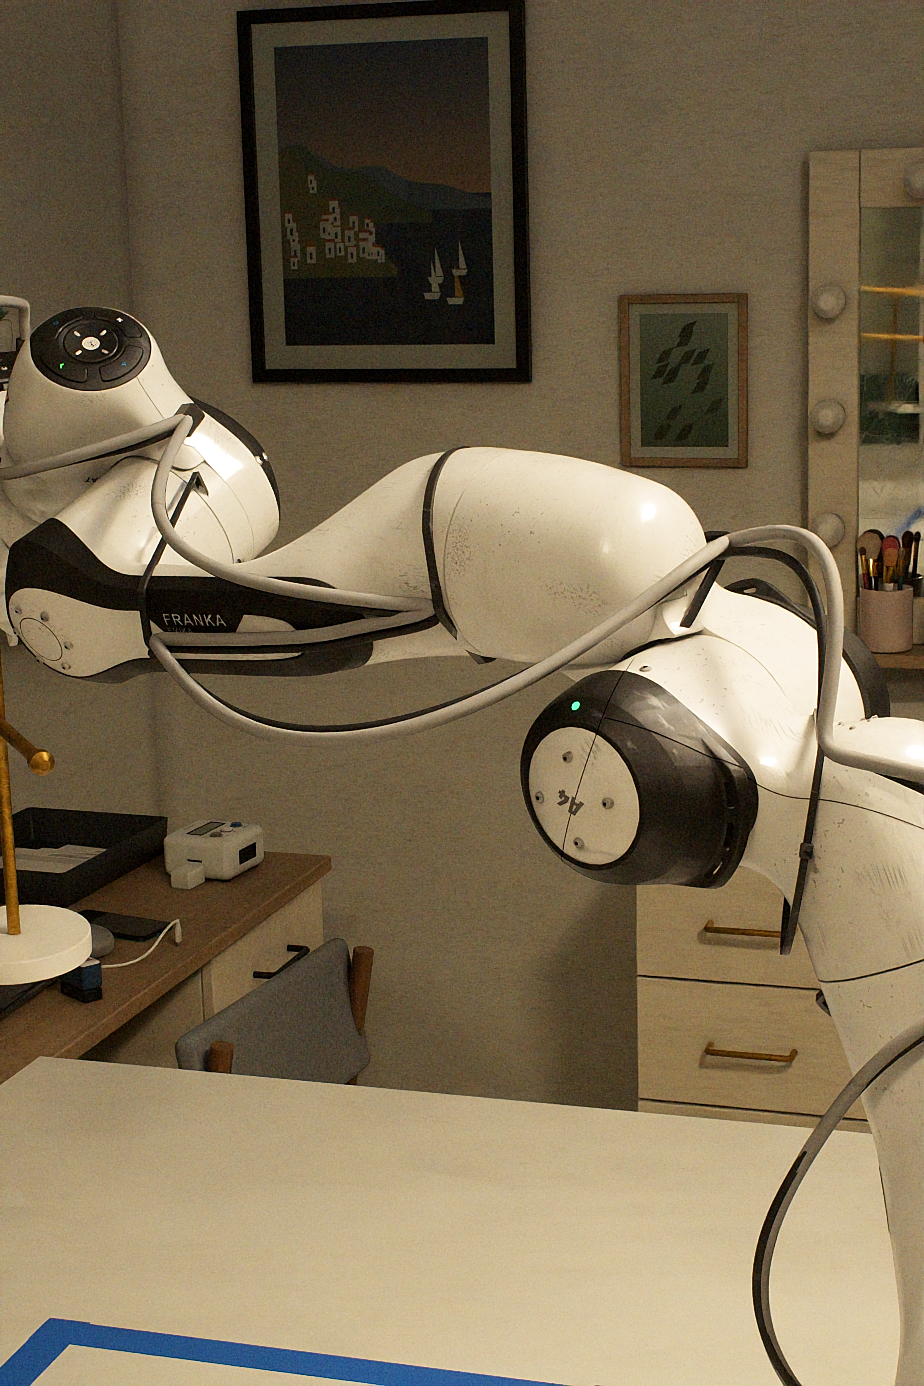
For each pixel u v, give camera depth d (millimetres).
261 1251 2052
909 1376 1058
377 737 1138
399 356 4063
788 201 3816
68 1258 2049
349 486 4151
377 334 4068
